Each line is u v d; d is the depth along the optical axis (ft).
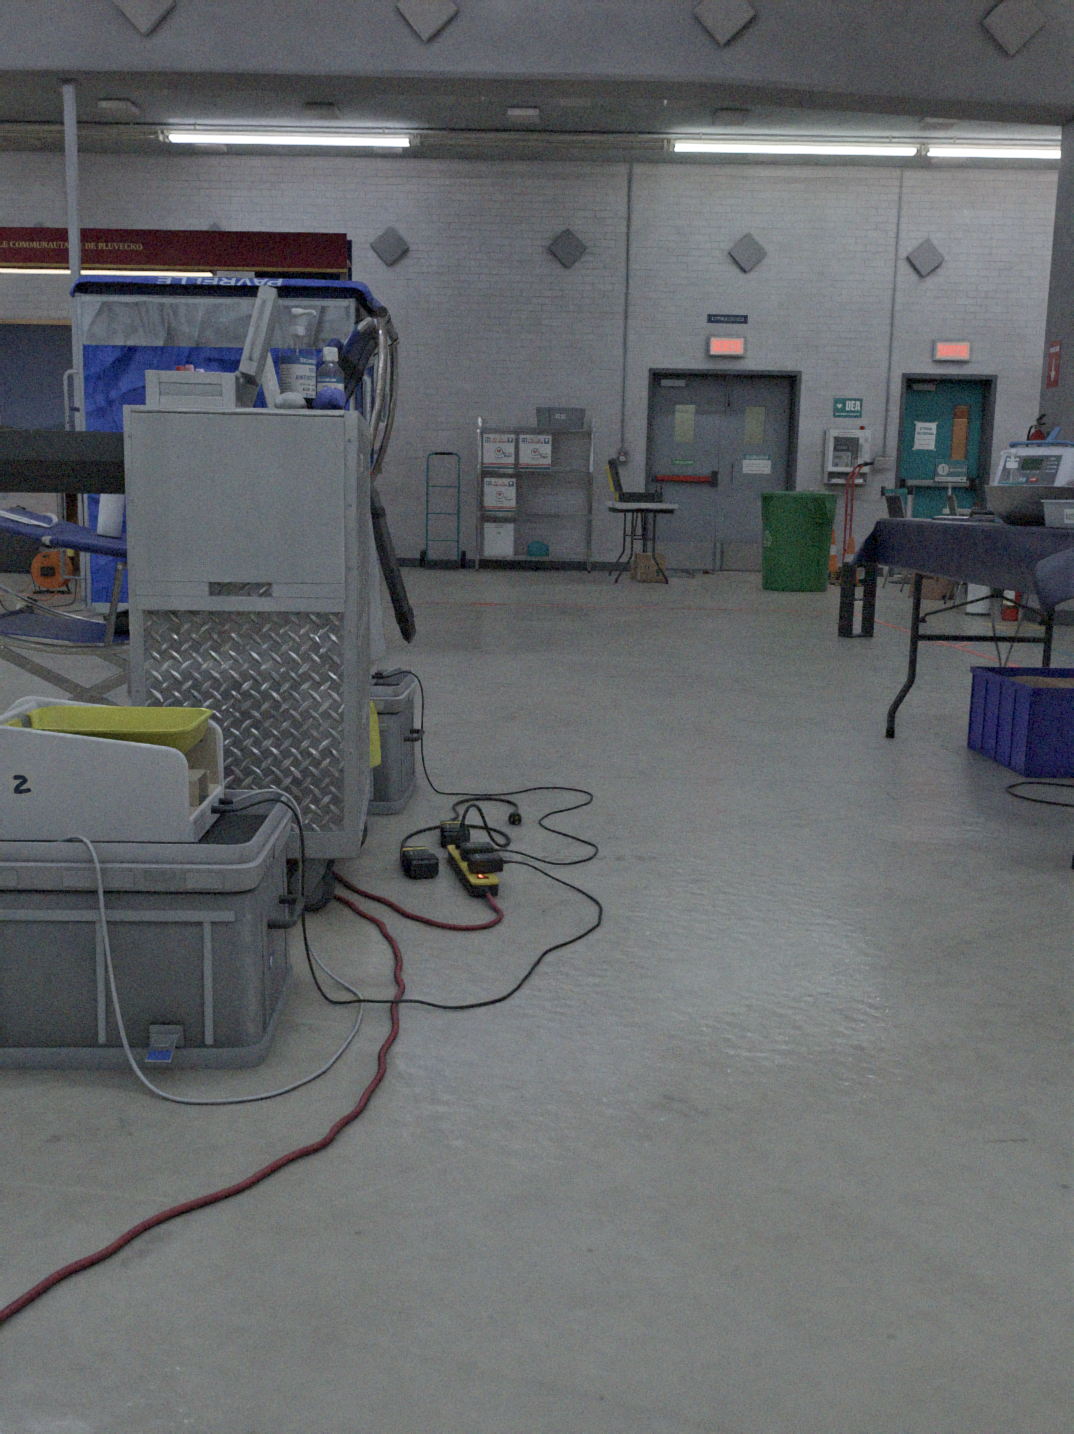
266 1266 4.565
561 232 45.564
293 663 7.915
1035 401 46.322
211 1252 4.642
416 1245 4.711
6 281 46.040
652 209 45.406
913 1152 5.458
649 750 14.007
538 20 27.639
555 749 13.958
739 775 12.832
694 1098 5.909
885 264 45.619
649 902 8.753
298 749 8.004
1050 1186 5.208
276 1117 5.650
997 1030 6.741
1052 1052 6.483
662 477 47.482
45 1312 4.287
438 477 46.986
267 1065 6.159
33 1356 4.069
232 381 7.699
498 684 18.641
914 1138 5.578
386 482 47.035
